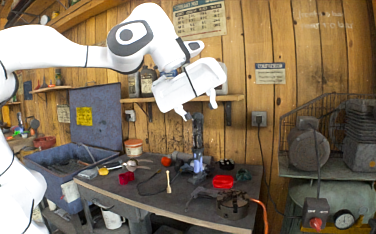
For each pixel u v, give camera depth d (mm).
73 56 440
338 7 756
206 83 431
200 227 975
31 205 382
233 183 851
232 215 592
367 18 693
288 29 902
